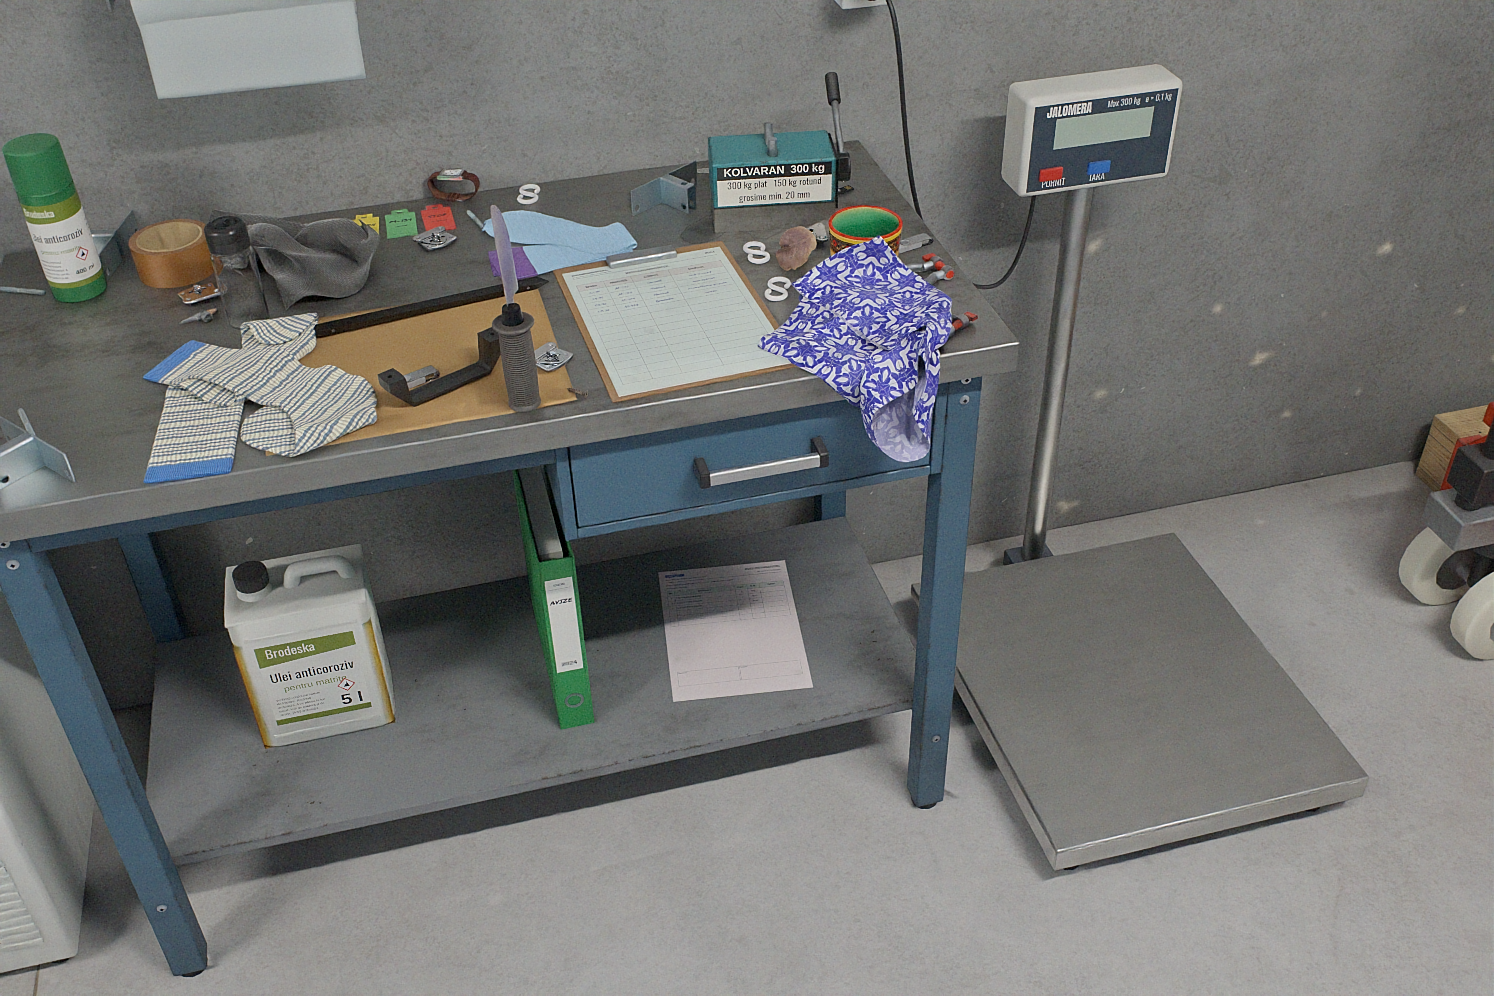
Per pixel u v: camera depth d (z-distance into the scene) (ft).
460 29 6.331
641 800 7.465
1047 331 8.159
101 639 7.738
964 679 7.655
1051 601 8.118
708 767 7.631
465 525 7.913
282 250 6.068
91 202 6.362
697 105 6.823
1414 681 8.006
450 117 6.551
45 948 6.587
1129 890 6.958
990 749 7.427
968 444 5.988
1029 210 7.272
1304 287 8.457
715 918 6.886
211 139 6.335
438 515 7.827
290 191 6.562
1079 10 7.041
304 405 5.329
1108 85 6.747
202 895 7.058
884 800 7.428
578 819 7.376
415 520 7.808
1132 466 8.955
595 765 6.789
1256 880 6.987
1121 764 7.167
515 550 8.103
